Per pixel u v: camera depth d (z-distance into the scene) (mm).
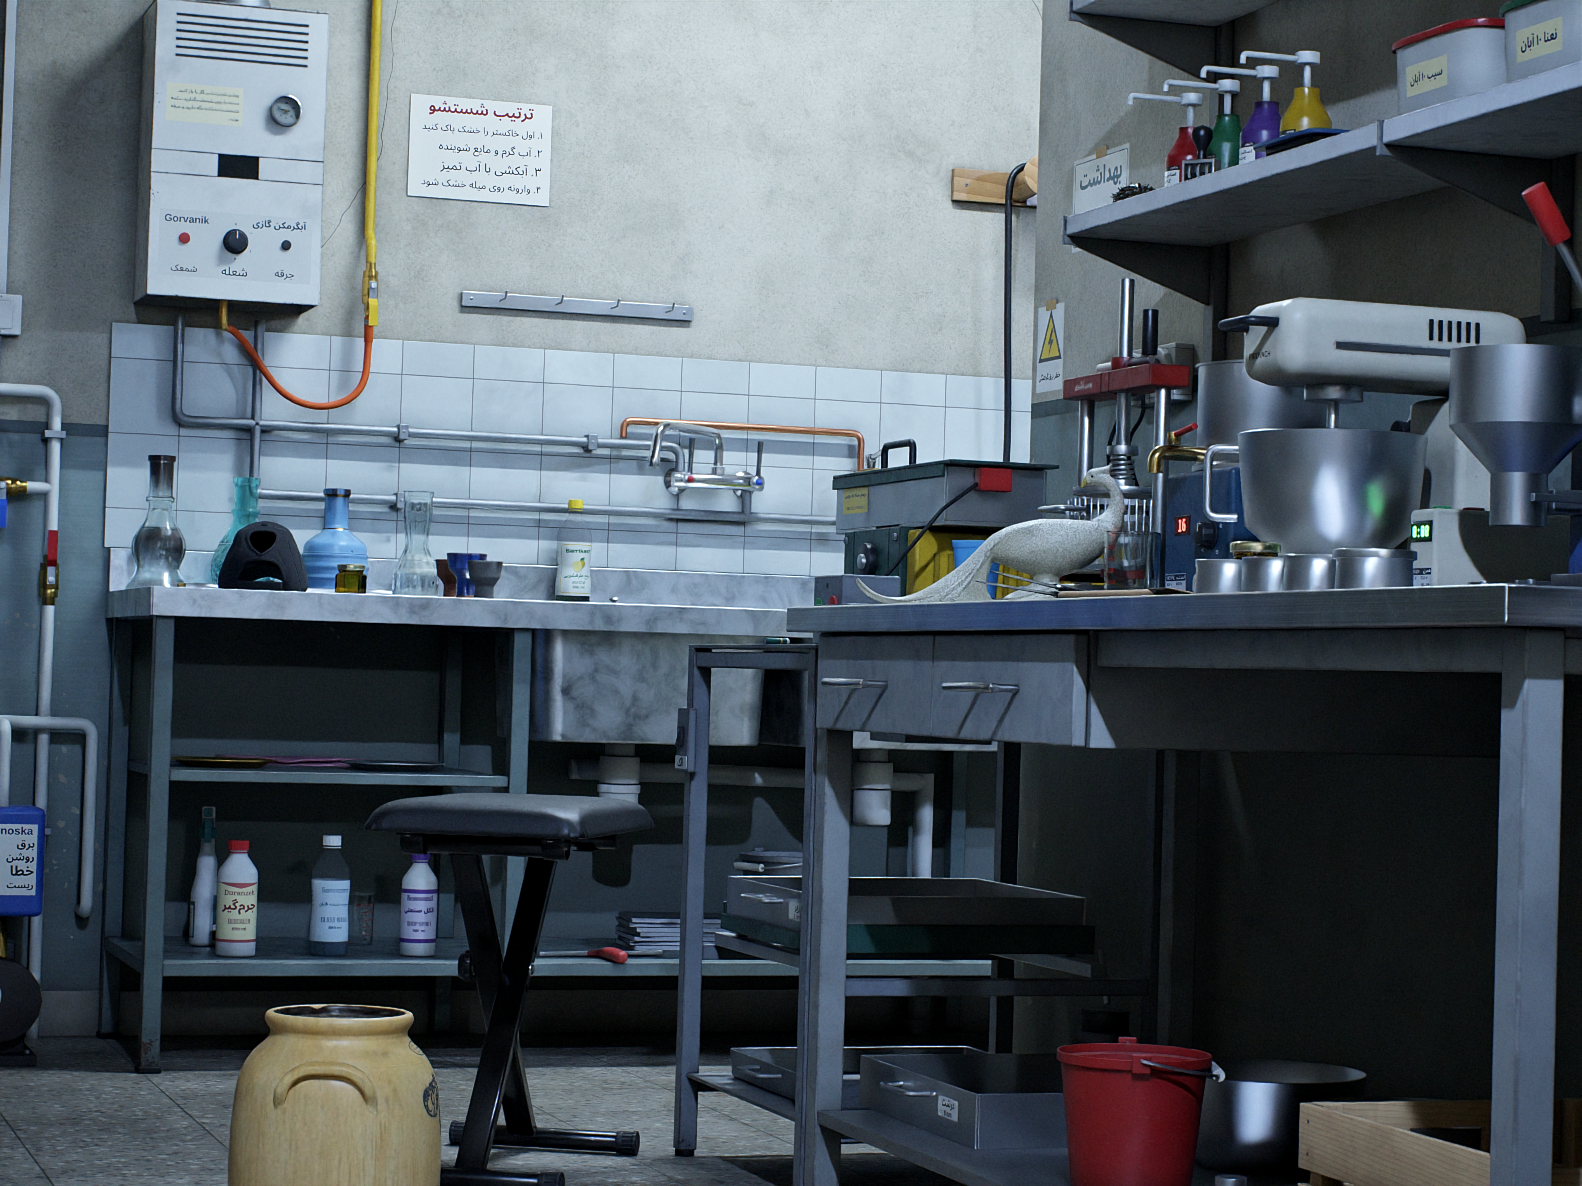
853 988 4621
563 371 6856
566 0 6876
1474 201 4104
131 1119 5355
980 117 7177
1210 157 4495
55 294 6526
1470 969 4045
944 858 7094
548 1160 5045
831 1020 4510
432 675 6762
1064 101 5329
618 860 6885
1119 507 4307
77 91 6546
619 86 6911
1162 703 3715
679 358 6939
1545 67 3560
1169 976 4679
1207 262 4746
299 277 6493
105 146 6562
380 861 6721
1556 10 3538
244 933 6123
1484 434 3434
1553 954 2838
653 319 6928
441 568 6478
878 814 6693
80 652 6532
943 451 7130
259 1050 3852
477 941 4906
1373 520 3679
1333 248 4448
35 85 6519
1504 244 4033
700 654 5125
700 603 6940
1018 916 4794
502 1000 4894
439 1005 6696
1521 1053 2826
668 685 6349
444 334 6781
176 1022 6570
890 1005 7065
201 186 6433
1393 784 4241
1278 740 3762
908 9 7126
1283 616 3173
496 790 6803
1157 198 4391
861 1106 4749
